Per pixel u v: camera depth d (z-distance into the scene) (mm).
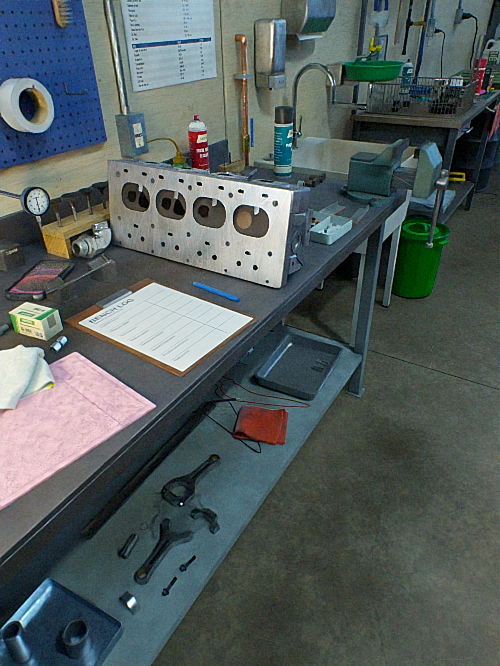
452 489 1727
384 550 1538
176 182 1139
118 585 1234
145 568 1246
